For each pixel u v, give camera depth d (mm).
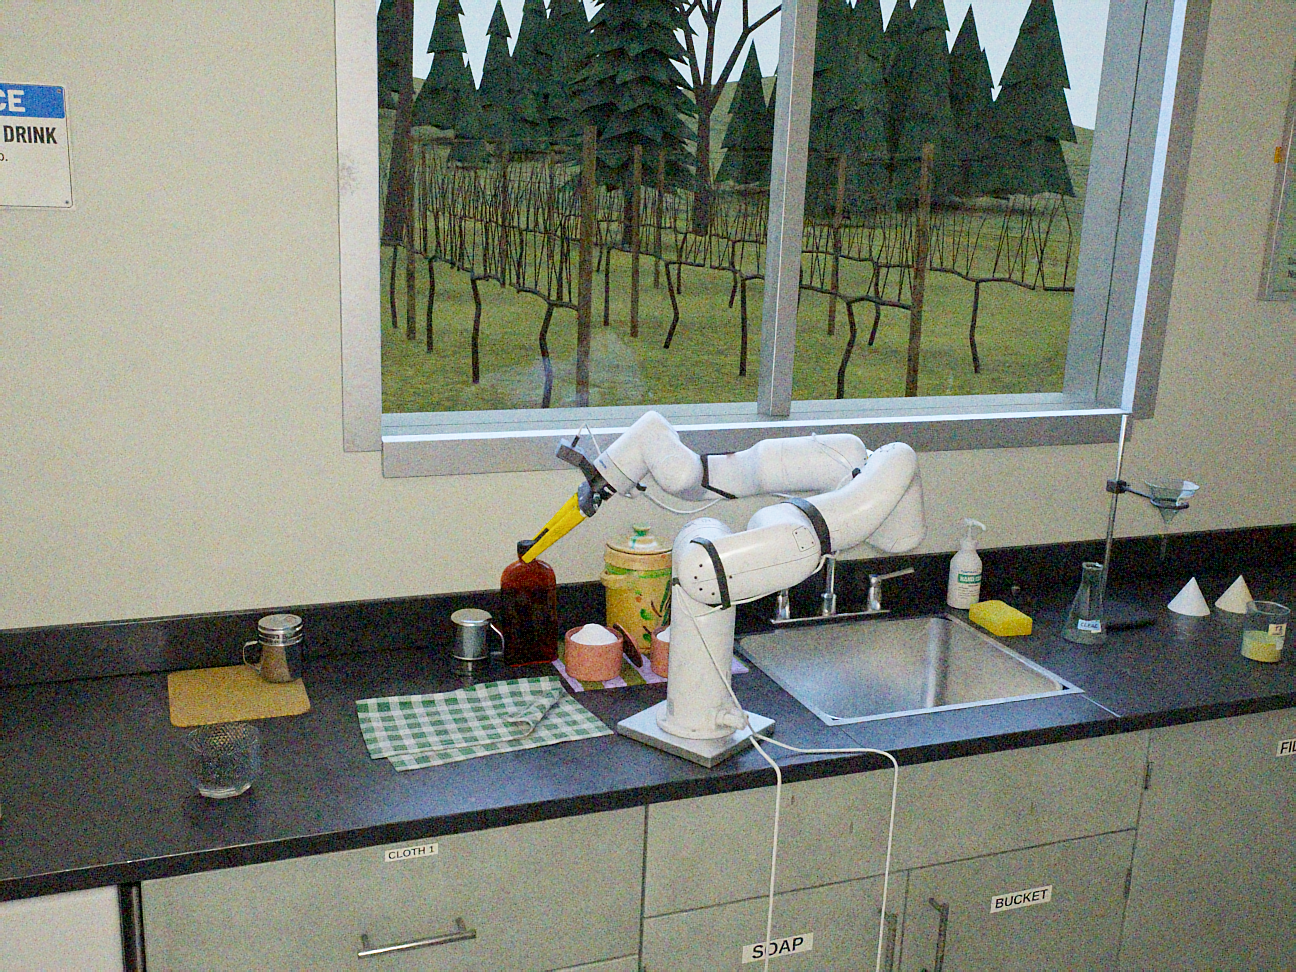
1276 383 2846
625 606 2213
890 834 1925
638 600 2205
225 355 2031
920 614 2517
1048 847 2124
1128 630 2473
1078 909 2186
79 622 2052
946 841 2040
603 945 1852
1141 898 2234
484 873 1752
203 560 2098
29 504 1982
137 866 1543
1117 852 2185
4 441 1947
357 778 1763
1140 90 2627
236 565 2119
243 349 2039
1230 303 2742
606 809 1761
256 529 2117
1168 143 2568
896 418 2520
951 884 2067
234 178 1972
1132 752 2140
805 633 2401
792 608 2508
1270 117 2658
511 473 2252
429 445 2164
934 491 2586
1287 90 2657
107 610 2063
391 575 2220
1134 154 2653
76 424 1978
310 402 2097
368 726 1916
